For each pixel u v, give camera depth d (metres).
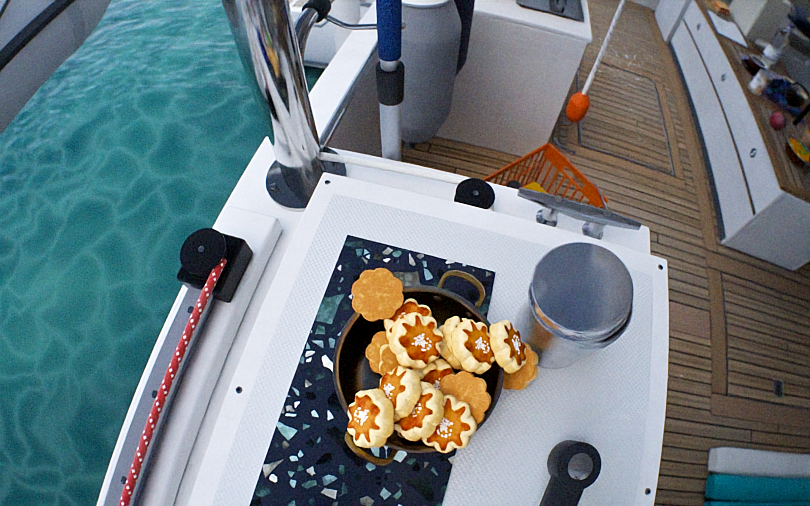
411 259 0.425
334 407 0.354
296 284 0.414
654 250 1.399
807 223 1.098
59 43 0.735
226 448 0.336
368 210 0.457
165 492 0.324
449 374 0.321
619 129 1.705
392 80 0.432
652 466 0.324
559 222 0.505
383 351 0.323
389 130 0.511
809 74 1.773
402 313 0.355
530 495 0.318
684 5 1.885
